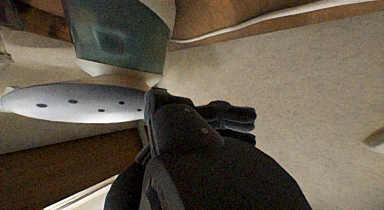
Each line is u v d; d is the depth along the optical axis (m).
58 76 0.272
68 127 0.359
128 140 0.449
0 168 0.260
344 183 0.091
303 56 0.106
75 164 0.306
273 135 0.131
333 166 0.095
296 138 0.114
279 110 0.125
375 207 0.080
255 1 0.078
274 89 0.127
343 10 0.071
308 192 0.109
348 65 0.086
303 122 0.109
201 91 0.238
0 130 0.266
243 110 0.051
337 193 0.094
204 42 0.183
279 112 0.125
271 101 0.131
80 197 0.620
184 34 0.166
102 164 0.323
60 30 0.216
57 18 0.206
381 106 0.076
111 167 0.320
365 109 0.081
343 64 0.088
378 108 0.077
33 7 0.185
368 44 0.079
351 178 0.088
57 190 0.241
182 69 0.300
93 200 0.703
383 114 0.076
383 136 0.073
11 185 0.233
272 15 0.083
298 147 0.113
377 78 0.077
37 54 0.232
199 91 0.244
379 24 0.075
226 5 0.088
